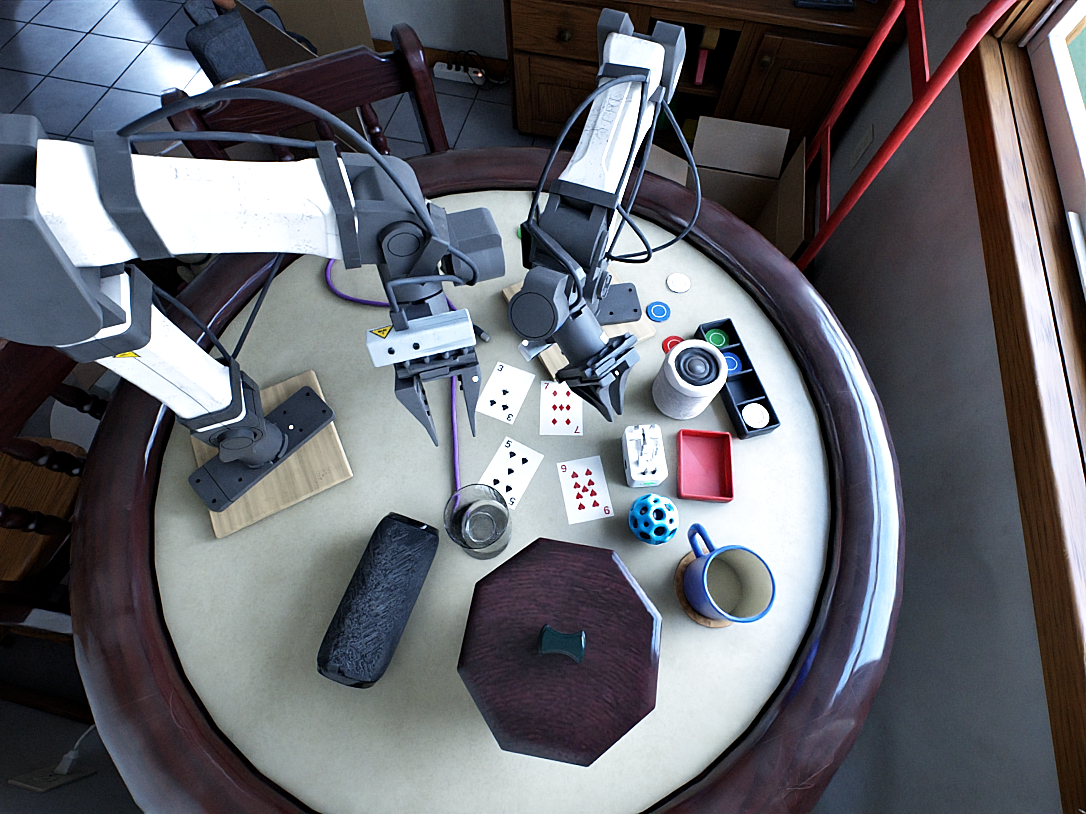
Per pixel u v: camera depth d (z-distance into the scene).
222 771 0.536
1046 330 0.712
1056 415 0.660
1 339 0.679
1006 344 0.782
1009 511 0.729
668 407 0.702
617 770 0.564
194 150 0.887
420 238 0.404
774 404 0.745
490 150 0.896
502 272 0.498
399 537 0.583
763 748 0.550
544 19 1.510
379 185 0.387
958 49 0.698
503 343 0.780
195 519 0.667
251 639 0.611
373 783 0.556
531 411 0.735
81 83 2.098
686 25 1.767
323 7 1.983
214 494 0.659
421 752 0.568
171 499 0.677
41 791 0.844
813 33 1.402
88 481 0.651
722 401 0.746
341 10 1.977
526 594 0.506
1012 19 0.944
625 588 0.510
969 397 0.854
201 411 0.523
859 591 0.610
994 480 0.767
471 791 0.554
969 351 0.878
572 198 0.528
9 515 0.737
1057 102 0.859
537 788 0.556
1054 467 0.632
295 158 1.673
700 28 1.620
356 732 0.575
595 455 0.710
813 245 1.077
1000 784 0.654
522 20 1.527
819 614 0.619
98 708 0.554
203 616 0.621
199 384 0.489
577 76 1.647
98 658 0.569
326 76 0.933
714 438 0.720
